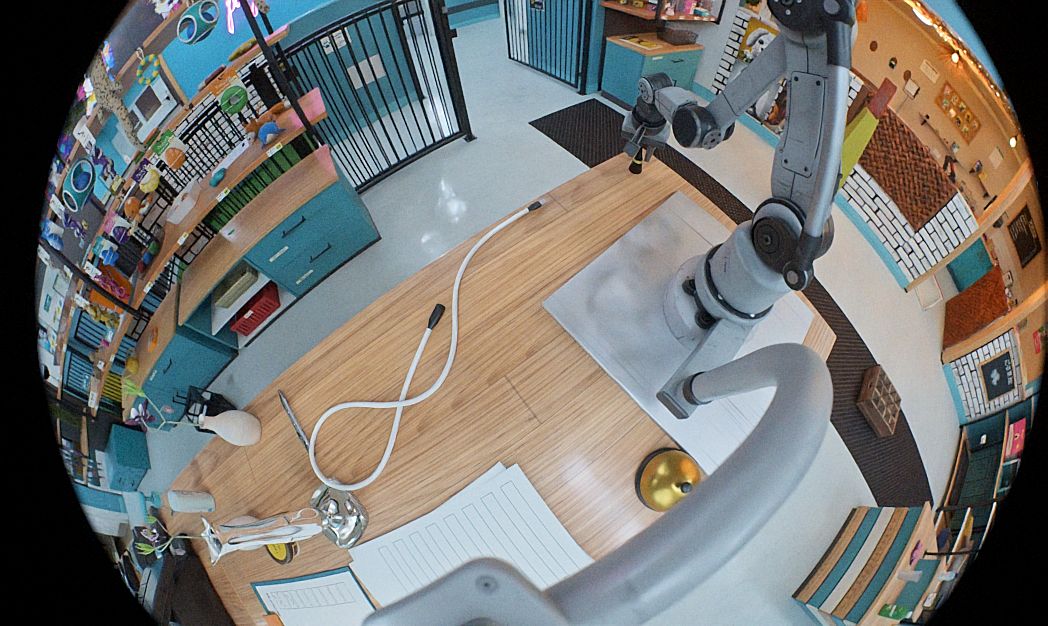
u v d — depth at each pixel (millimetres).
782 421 69
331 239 1335
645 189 519
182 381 944
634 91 1983
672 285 376
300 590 209
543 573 264
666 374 365
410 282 443
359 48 1634
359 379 377
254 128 761
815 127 142
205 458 285
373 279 1526
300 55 1333
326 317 1429
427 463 330
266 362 1303
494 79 2495
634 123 401
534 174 1834
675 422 337
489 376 380
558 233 476
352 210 1311
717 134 272
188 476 254
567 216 491
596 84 2255
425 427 351
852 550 571
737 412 336
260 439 323
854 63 1761
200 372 1057
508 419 356
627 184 525
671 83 312
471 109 2234
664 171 543
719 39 1793
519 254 460
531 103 2243
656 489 277
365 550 264
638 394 355
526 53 2817
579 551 276
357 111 2082
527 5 1987
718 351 287
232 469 289
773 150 2061
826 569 621
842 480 922
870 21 1045
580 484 319
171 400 893
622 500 308
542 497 313
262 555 226
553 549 279
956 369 846
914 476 733
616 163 551
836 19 62
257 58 1465
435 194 1785
